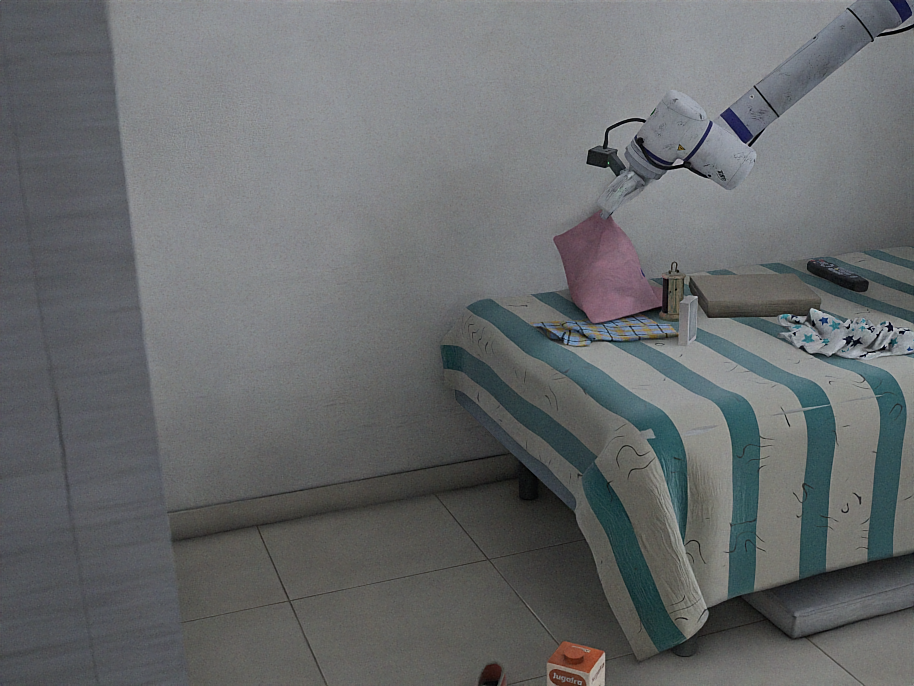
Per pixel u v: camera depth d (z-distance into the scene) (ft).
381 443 9.007
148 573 3.074
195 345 8.248
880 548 6.970
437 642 7.167
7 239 2.704
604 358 7.234
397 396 8.939
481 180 8.673
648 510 6.163
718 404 6.397
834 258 9.544
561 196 8.950
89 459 2.927
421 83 8.290
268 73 7.882
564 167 8.888
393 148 8.355
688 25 8.919
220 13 7.655
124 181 2.762
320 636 7.269
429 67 8.277
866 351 7.172
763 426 6.409
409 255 8.639
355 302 8.592
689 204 9.386
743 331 7.703
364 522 8.802
